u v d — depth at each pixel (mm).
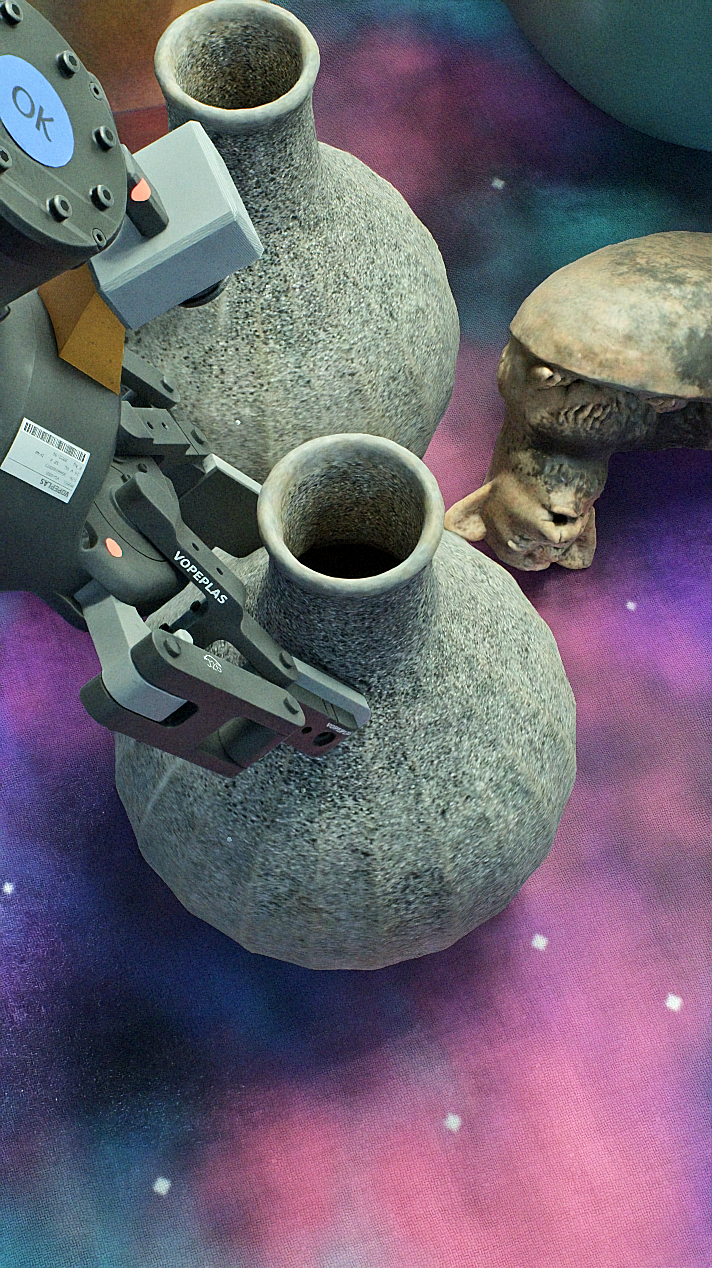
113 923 694
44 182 378
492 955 690
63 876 702
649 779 722
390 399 670
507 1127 662
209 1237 645
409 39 891
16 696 735
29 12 394
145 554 489
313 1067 671
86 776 721
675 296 690
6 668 741
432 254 694
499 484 731
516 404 712
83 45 745
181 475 566
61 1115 663
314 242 637
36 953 689
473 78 881
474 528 743
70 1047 674
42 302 461
